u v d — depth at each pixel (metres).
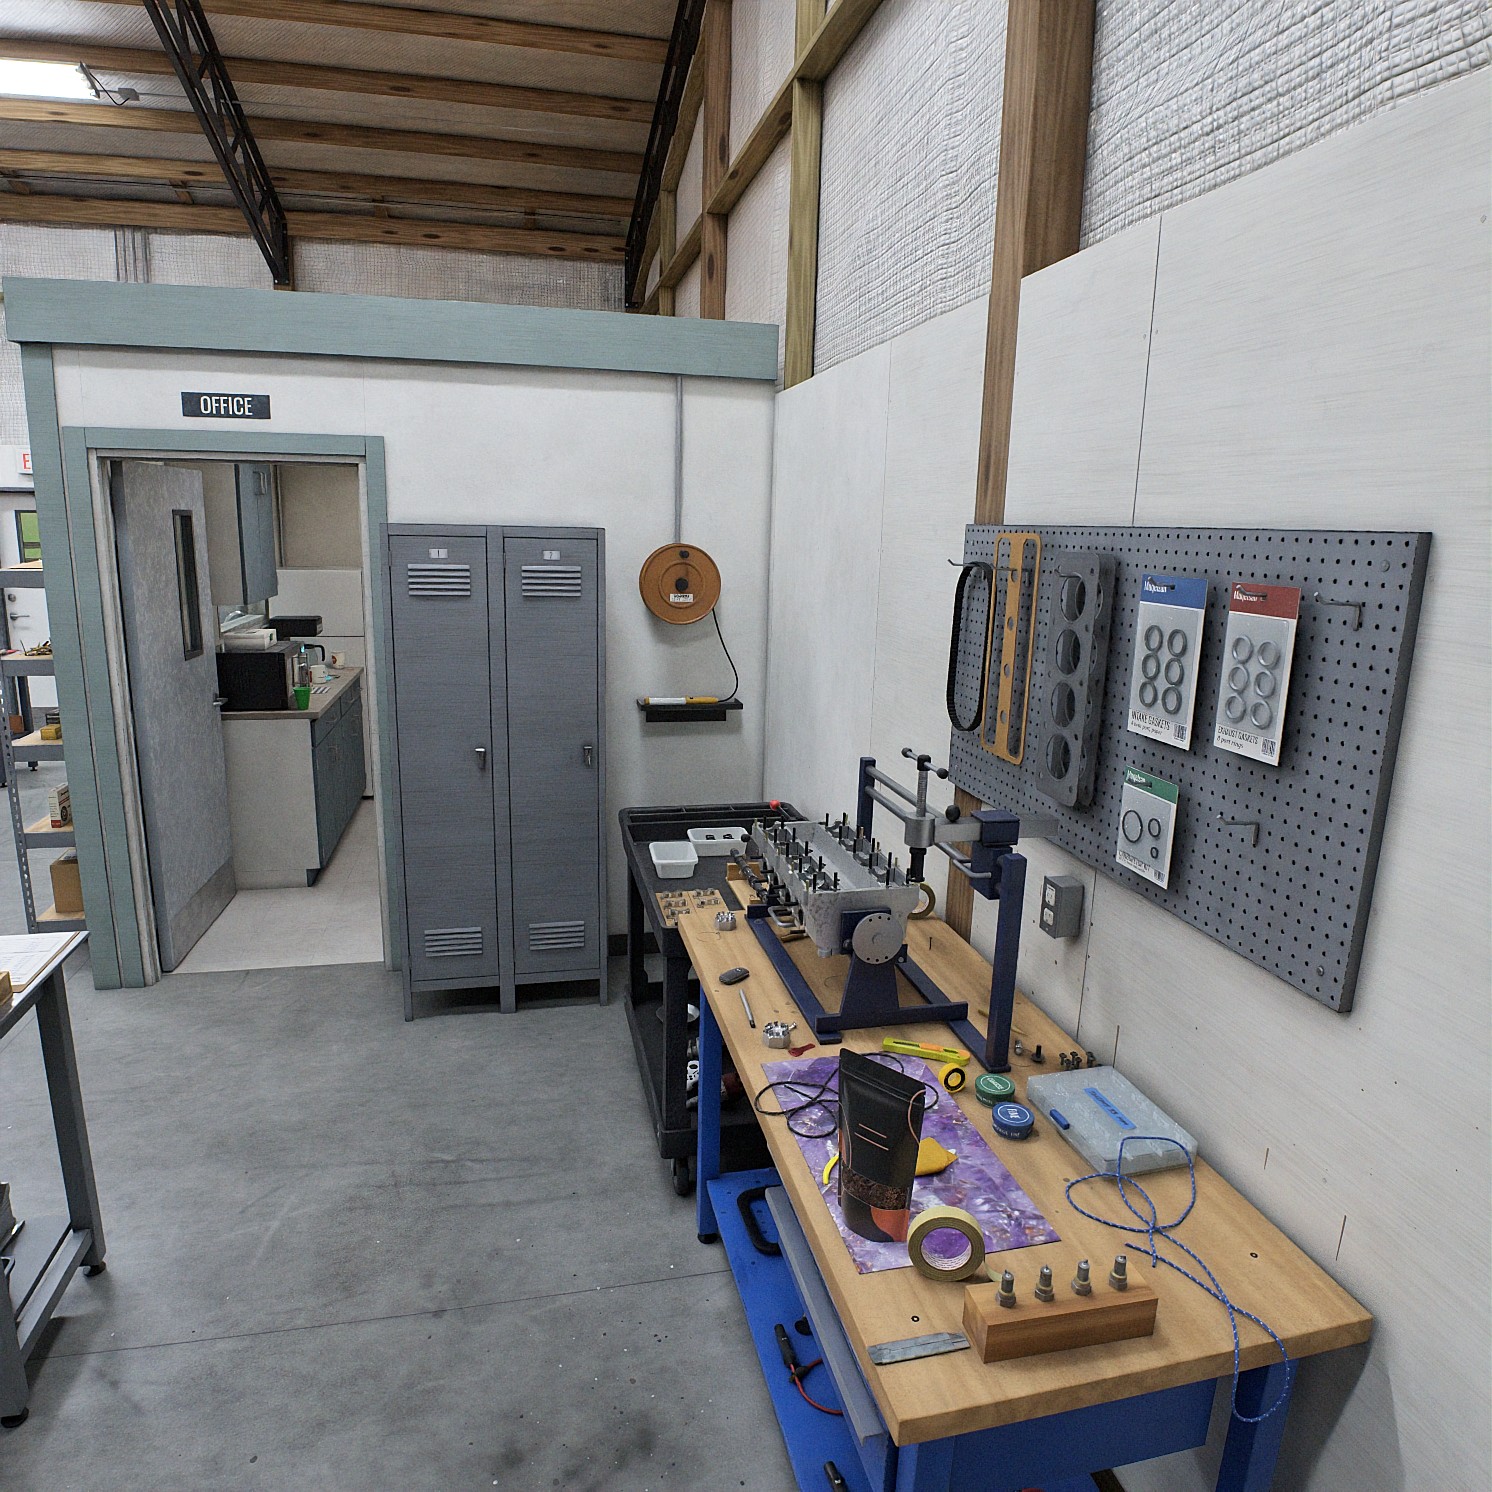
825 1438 1.807
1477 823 1.091
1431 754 1.147
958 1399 1.092
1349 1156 1.272
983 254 2.459
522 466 3.812
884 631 2.867
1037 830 1.784
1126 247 1.694
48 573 3.493
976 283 2.505
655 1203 2.745
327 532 6.799
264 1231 2.569
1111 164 1.923
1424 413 1.141
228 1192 2.714
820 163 3.752
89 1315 2.257
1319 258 1.284
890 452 2.786
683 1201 2.757
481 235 8.230
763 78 4.439
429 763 3.517
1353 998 1.264
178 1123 3.016
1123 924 1.761
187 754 4.226
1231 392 1.457
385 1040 3.561
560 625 3.522
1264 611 1.345
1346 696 1.244
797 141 3.695
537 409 3.780
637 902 3.463
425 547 3.359
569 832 3.692
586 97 6.717
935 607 2.518
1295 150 1.463
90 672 3.596
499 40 5.982
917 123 2.815
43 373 3.356
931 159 2.711
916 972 2.155
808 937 2.356
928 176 2.748
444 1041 3.570
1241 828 1.436
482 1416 2.051
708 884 3.040
